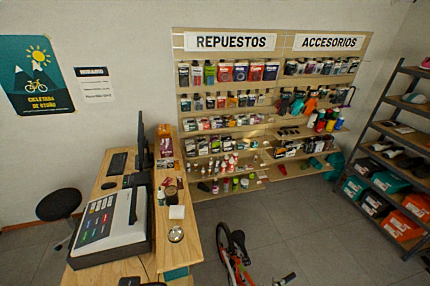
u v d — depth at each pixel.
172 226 1.028
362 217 2.377
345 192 2.547
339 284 1.763
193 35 1.570
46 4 1.262
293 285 1.745
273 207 2.459
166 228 1.017
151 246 1.100
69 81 1.523
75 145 1.805
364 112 2.554
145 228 1.055
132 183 1.337
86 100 1.625
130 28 1.450
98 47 1.459
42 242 1.995
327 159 2.819
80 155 1.870
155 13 1.444
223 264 1.820
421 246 1.796
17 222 2.074
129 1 1.367
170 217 1.030
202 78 1.779
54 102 1.571
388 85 1.934
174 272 0.938
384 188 2.076
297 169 2.608
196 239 0.972
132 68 1.596
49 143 1.731
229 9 1.561
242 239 1.535
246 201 2.526
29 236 2.043
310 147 2.360
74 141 1.783
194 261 0.895
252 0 1.572
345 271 1.857
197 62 1.693
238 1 1.549
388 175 2.132
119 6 1.367
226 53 1.720
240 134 2.245
